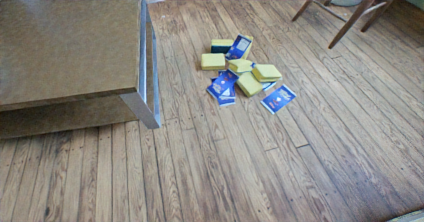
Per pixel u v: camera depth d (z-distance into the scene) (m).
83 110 0.754
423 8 1.154
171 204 0.676
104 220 0.664
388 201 0.634
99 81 0.501
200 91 0.941
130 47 0.567
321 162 0.717
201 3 1.375
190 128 0.834
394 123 0.780
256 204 0.657
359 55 0.995
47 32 0.641
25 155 0.820
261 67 0.888
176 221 0.647
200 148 0.781
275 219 0.629
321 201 0.648
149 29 1.014
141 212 0.669
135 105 0.587
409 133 0.753
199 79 0.984
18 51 0.595
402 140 0.740
